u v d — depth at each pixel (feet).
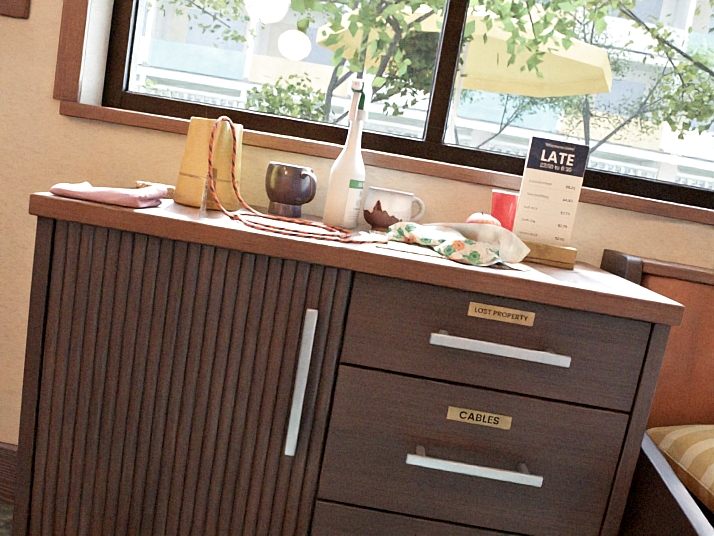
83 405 3.184
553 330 3.010
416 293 3.017
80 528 3.285
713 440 3.362
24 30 4.298
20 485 3.259
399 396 3.093
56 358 3.160
